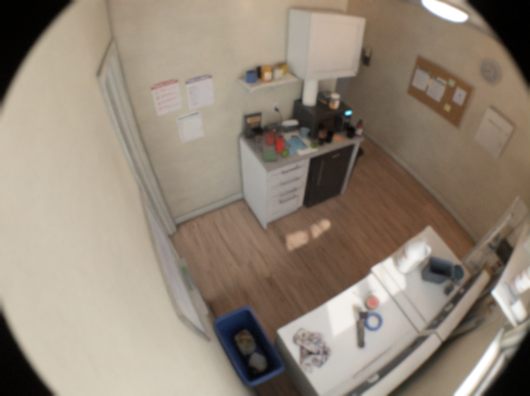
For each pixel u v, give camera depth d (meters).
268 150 2.216
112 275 0.306
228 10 1.426
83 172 0.324
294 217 2.901
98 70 0.608
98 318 0.203
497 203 2.170
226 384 0.751
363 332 1.192
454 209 2.874
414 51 2.421
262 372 1.826
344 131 2.459
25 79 0.145
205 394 0.425
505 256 1.177
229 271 2.460
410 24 2.219
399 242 2.683
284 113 2.452
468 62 1.820
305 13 1.488
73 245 0.217
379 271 1.484
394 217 2.916
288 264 2.523
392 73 2.939
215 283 2.372
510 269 0.731
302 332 1.249
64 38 0.269
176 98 1.788
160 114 1.814
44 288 0.130
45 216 0.171
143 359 0.257
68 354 0.118
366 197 3.118
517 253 0.780
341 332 1.246
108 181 0.480
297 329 1.265
